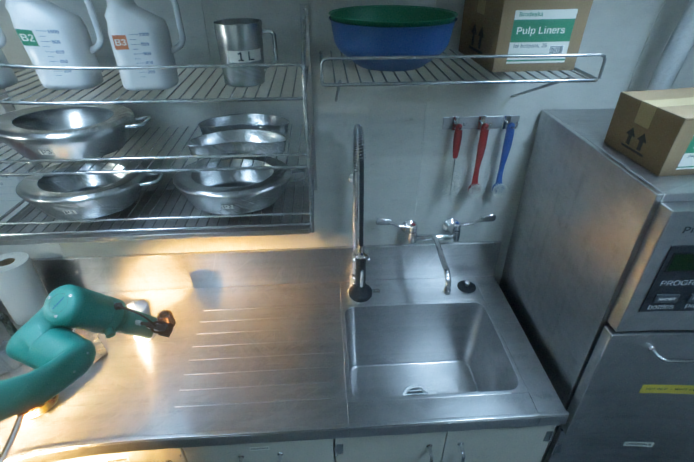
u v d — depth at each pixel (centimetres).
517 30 95.9
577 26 97.0
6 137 102.0
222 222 123.9
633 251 96.4
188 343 140.5
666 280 96.4
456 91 130.2
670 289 98.0
